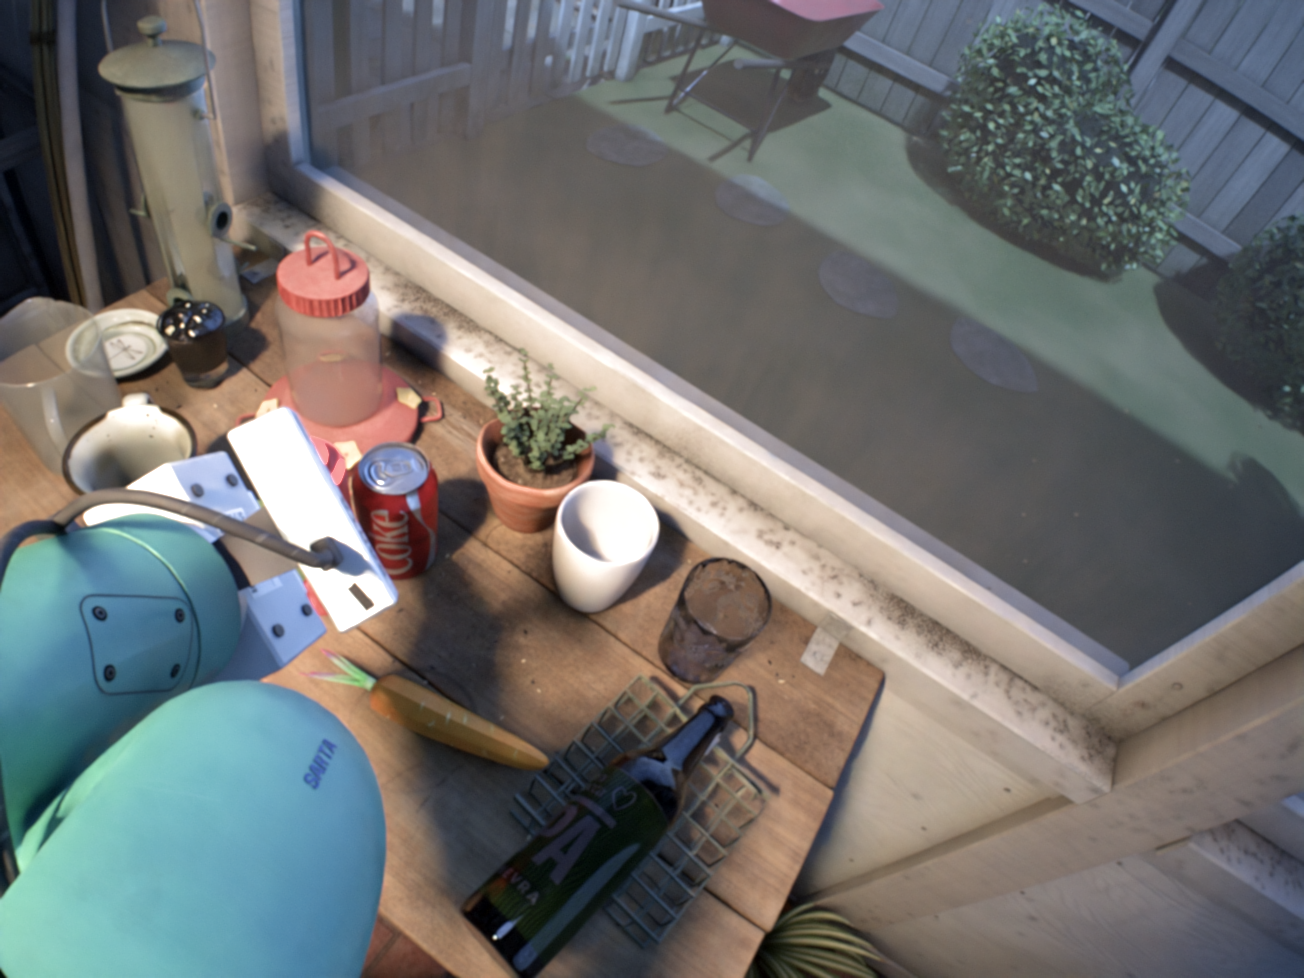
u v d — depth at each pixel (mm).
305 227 793
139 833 123
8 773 153
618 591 581
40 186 1143
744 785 527
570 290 720
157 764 139
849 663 654
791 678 629
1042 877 741
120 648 200
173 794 135
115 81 475
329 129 762
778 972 988
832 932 1009
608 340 803
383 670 542
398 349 753
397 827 476
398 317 740
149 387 641
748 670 623
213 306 621
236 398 660
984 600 631
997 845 748
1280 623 485
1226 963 704
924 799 811
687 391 718
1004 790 724
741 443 676
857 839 953
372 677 536
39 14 737
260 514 268
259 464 264
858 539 662
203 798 139
